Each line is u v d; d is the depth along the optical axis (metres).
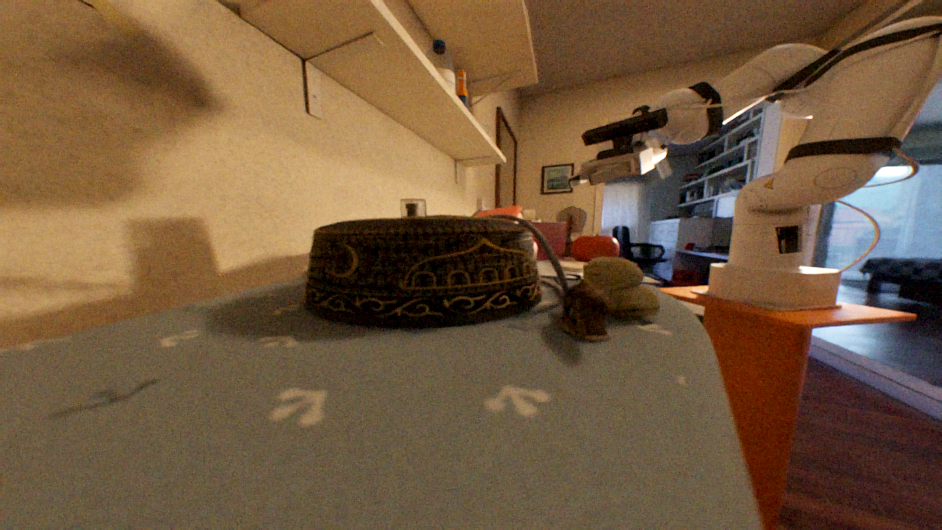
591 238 0.365
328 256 0.151
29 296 0.206
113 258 0.244
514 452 0.058
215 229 0.314
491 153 0.887
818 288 0.391
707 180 3.512
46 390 0.081
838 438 0.884
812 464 0.785
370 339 0.119
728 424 0.070
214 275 0.315
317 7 0.313
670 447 0.059
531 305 0.165
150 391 0.080
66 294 0.221
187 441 0.061
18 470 0.054
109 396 0.078
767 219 0.412
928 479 0.736
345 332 0.128
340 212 0.487
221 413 0.070
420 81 0.466
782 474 0.430
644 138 0.478
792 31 1.453
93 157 0.231
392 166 0.625
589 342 0.115
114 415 0.070
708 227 3.335
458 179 0.995
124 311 0.251
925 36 0.272
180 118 0.281
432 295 0.134
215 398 0.077
